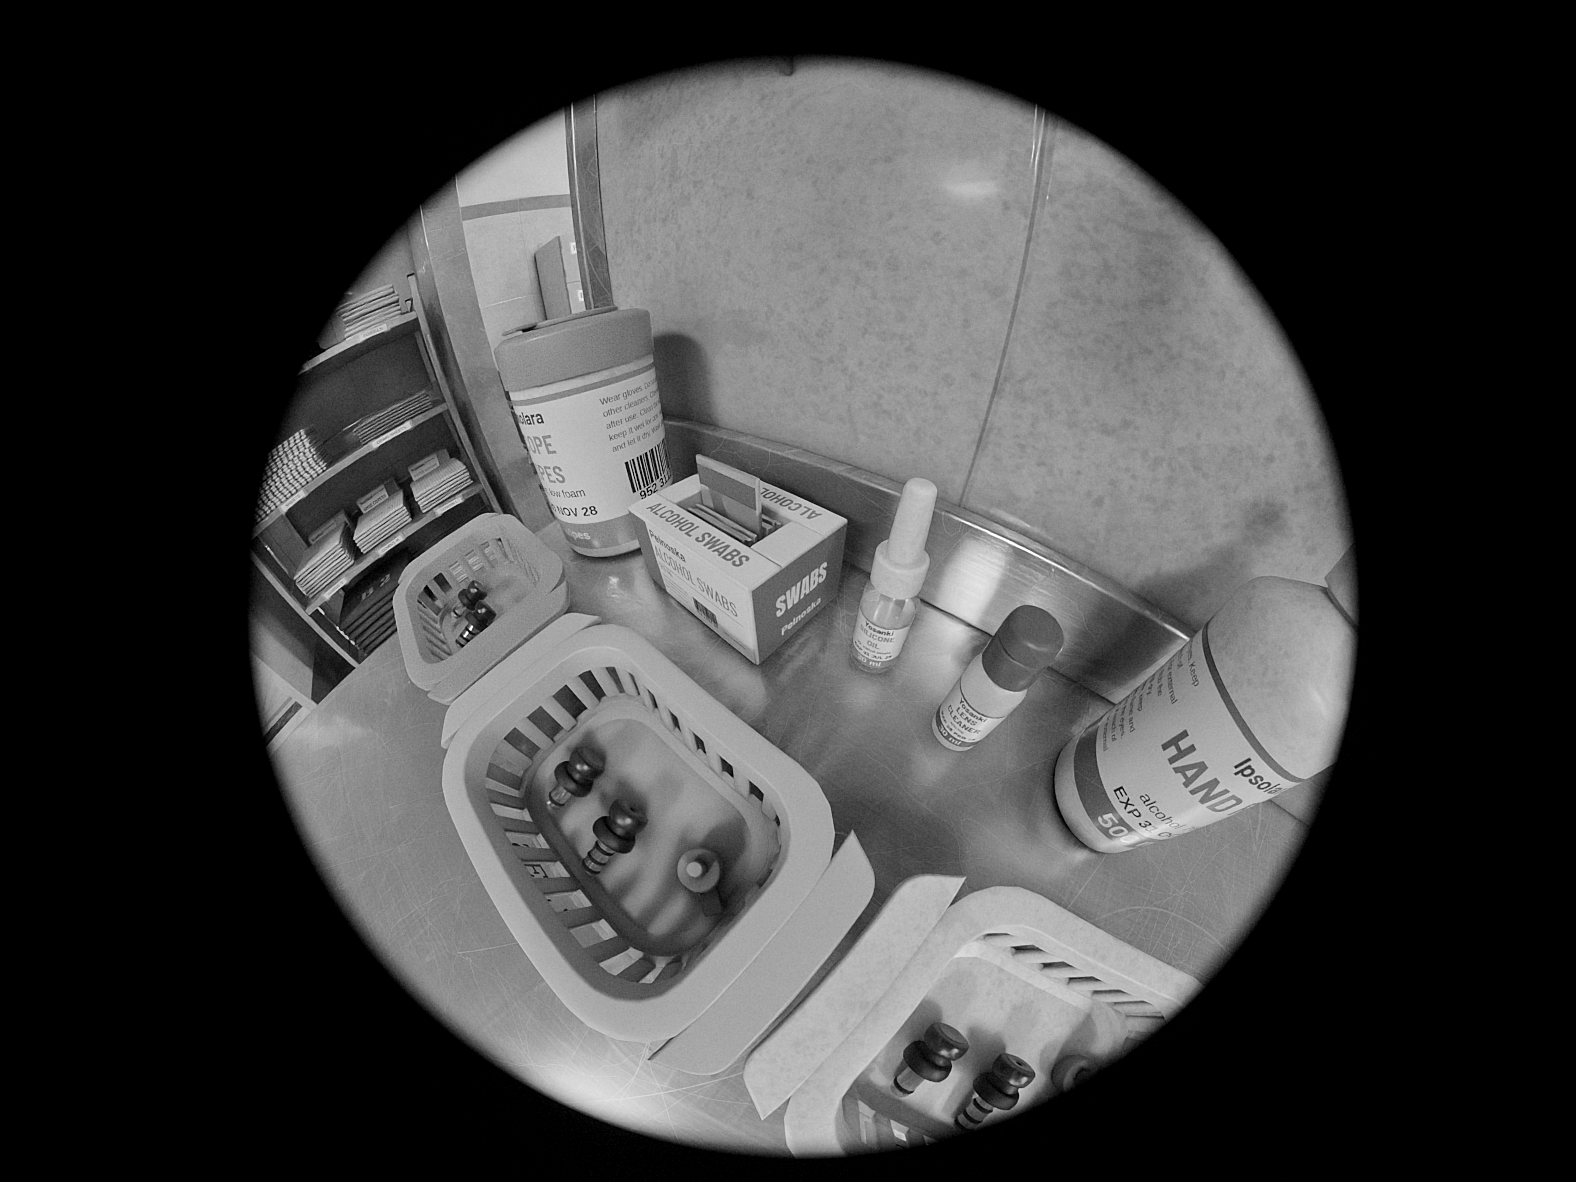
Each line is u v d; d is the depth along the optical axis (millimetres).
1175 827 81
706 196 139
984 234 96
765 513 202
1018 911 79
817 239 135
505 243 1135
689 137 109
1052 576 165
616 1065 60
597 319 145
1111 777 108
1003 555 177
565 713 148
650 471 233
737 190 130
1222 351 65
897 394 174
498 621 153
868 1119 51
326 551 615
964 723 144
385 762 125
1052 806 140
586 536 237
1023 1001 78
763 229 143
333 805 95
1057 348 112
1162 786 84
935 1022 73
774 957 74
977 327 128
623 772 147
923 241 112
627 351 169
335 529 707
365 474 862
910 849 132
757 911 83
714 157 117
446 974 65
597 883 111
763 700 182
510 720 125
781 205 128
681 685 136
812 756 162
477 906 93
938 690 188
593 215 179
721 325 205
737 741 122
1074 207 67
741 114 90
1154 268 65
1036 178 67
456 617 198
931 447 182
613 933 94
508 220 1044
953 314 130
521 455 1096
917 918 82
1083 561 162
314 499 679
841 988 68
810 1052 54
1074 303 95
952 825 138
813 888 89
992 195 82
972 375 144
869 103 69
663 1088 57
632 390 189
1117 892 104
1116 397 108
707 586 179
